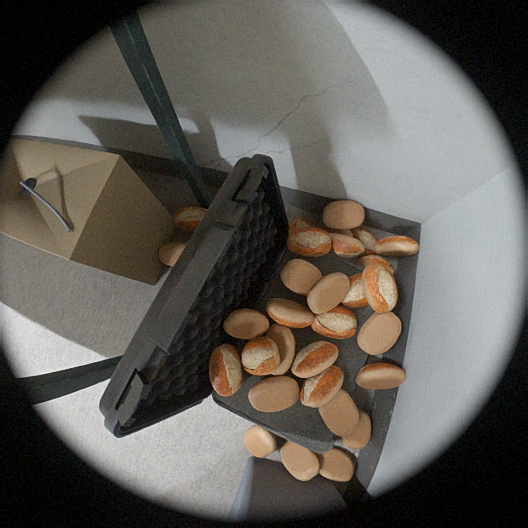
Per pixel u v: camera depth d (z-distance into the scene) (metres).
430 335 0.477
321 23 0.259
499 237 0.356
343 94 0.352
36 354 0.644
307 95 0.374
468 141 0.346
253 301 0.598
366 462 0.526
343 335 0.541
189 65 0.371
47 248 0.370
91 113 0.556
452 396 0.360
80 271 0.715
